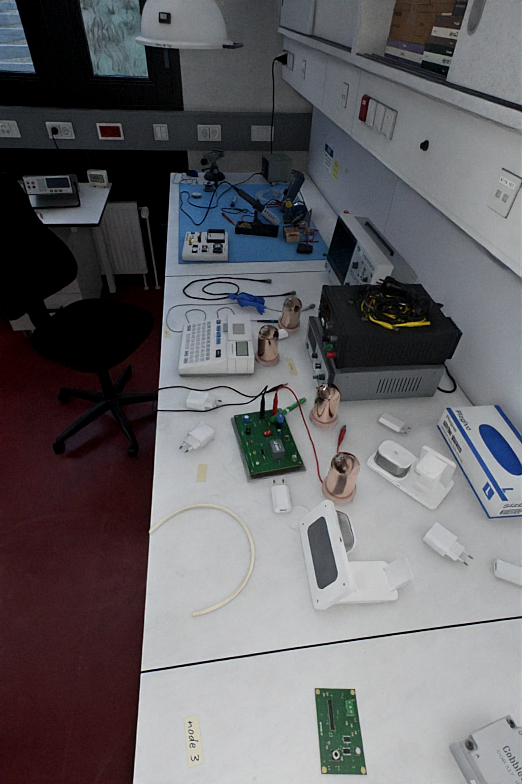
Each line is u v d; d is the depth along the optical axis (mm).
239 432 927
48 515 1771
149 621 662
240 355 1055
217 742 559
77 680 1355
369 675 620
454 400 1059
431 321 957
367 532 785
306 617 673
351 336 907
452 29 800
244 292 1335
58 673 1368
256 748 556
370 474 882
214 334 1142
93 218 2211
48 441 2060
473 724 584
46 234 1725
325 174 2093
